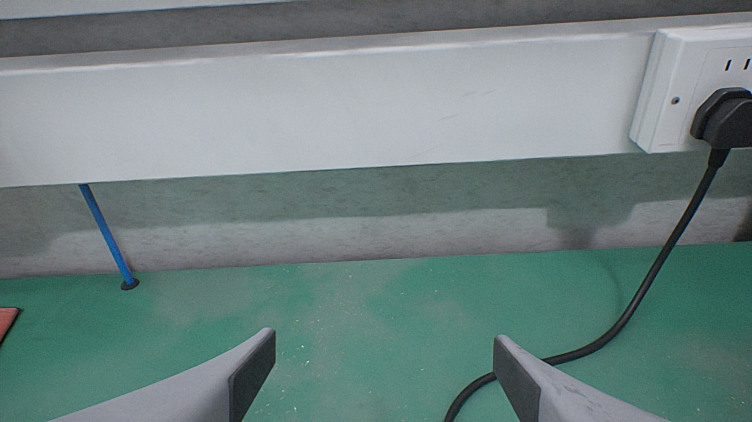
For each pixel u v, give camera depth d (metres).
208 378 0.108
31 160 0.379
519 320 0.419
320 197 0.489
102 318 0.453
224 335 0.424
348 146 0.375
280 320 0.436
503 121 0.364
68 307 0.469
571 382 0.111
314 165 0.384
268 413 0.353
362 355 0.396
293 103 0.355
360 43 0.351
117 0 0.351
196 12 0.387
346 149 0.376
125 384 0.384
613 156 0.465
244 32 0.397
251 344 0.135
